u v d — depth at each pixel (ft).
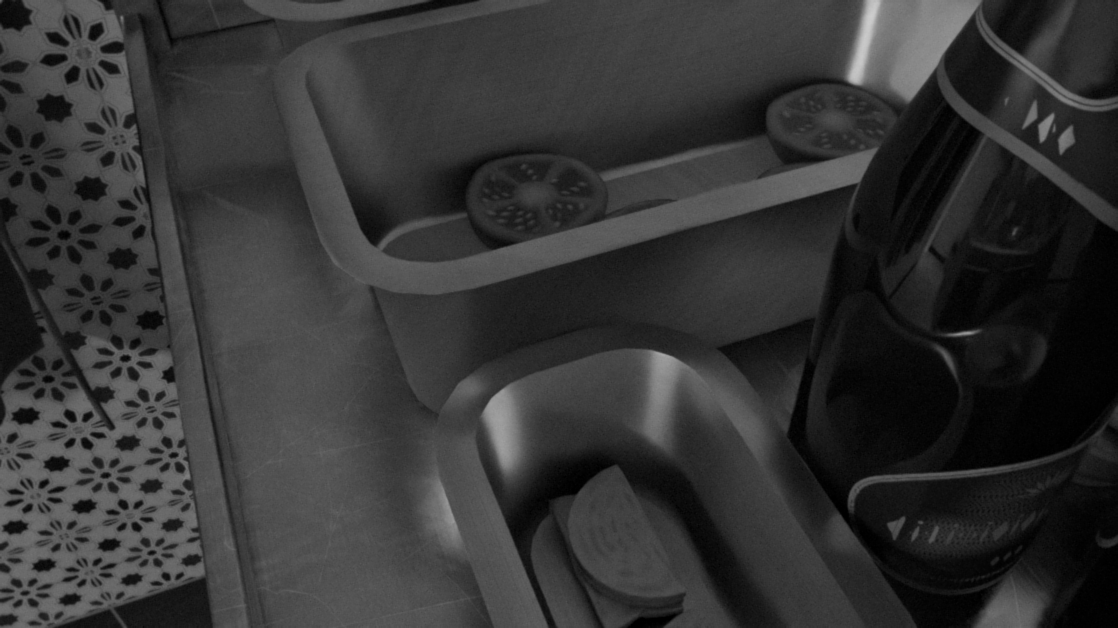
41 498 3.198
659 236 1.076
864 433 0.892
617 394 1.150
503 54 1.463
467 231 1.576
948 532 0.919
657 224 1.085
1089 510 1.202
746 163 1.691
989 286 0.728
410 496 1.229
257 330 1.433
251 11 2.032
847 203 1.238
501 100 1.509
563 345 1.116
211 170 1.703
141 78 1.743
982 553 0.947
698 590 1.130
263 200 1.644
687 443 1.138
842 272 0.855
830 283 0.892
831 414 0.928
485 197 1.480
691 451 1.135
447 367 1.202
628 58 1.547
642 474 1.215
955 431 0.823
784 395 1.335
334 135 1.402
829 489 0.979
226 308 1.466
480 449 1.039
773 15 1.599
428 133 1.498
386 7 1.434
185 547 3.638
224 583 1.046
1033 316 0.727
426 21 1.402
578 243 1.065
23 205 2.486
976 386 0.781
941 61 0.750
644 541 1.110
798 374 1.361
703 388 1.080
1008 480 0.856
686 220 1.089
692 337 1.122
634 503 1.146
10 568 3.367
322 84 1.356
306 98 1.269
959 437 0.826
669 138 1.675
